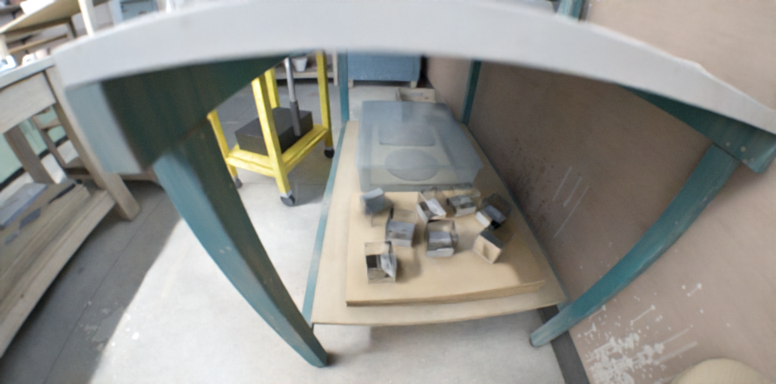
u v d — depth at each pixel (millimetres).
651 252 313
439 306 536
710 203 251
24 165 677
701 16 230
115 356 457
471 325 704
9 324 271
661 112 354
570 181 651
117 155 102
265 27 76
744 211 188
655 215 368
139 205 1022
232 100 2252
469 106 1325
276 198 1158
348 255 594
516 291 543
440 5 74
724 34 197
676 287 293
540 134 801
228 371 532
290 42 80
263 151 1051
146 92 110
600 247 516
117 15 2120
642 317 353
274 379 540
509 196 867
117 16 2125
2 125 328
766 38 132
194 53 78
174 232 921
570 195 648
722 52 209
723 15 190
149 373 458
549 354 598
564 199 674
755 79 162
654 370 282
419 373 585
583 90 584
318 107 2097
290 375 556
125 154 102
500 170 1100
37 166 744
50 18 650
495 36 81
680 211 266
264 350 605
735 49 185
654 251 307
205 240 207
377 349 643
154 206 1032
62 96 542
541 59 85
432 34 80
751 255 167
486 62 1210
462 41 82
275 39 78
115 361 445
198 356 546
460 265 579
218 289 746
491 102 1180
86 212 683
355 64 2380
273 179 1275
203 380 492
